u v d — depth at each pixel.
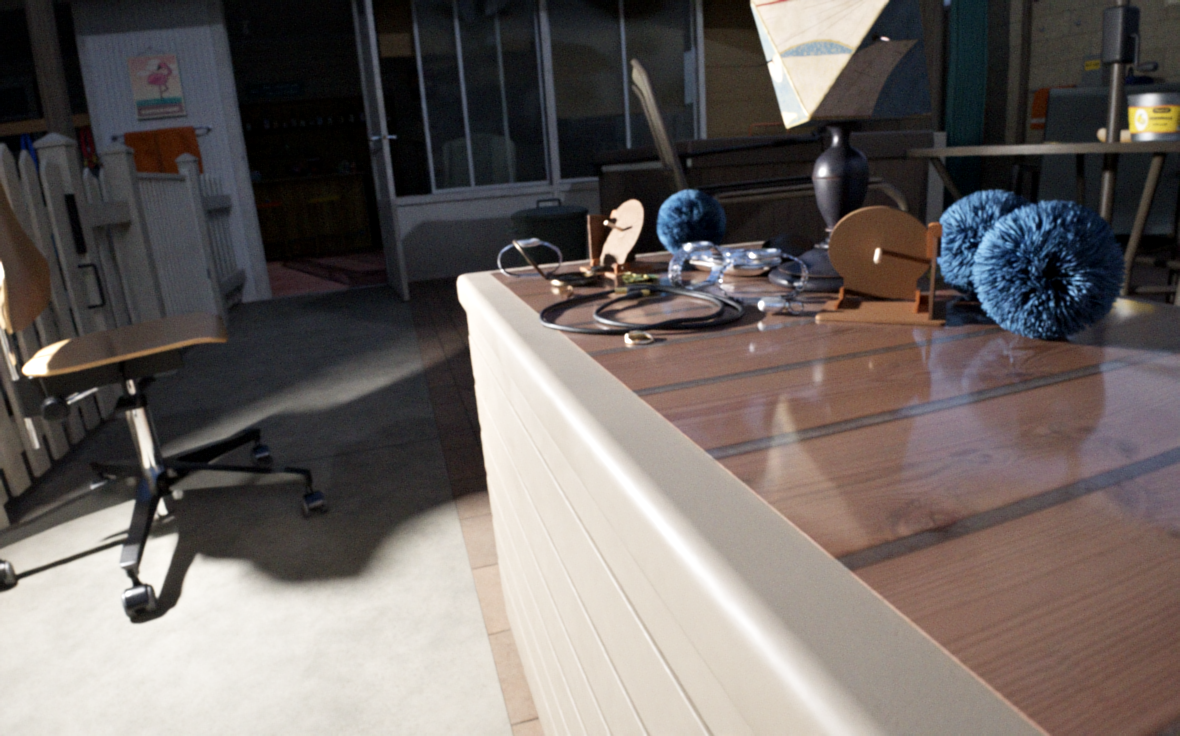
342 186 7.776
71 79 8.149
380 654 1.014
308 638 1.057
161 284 2.864
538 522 0.578
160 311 2.695
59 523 1.295
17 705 0.902
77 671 0.982
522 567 0.761
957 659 0.169
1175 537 0.209
